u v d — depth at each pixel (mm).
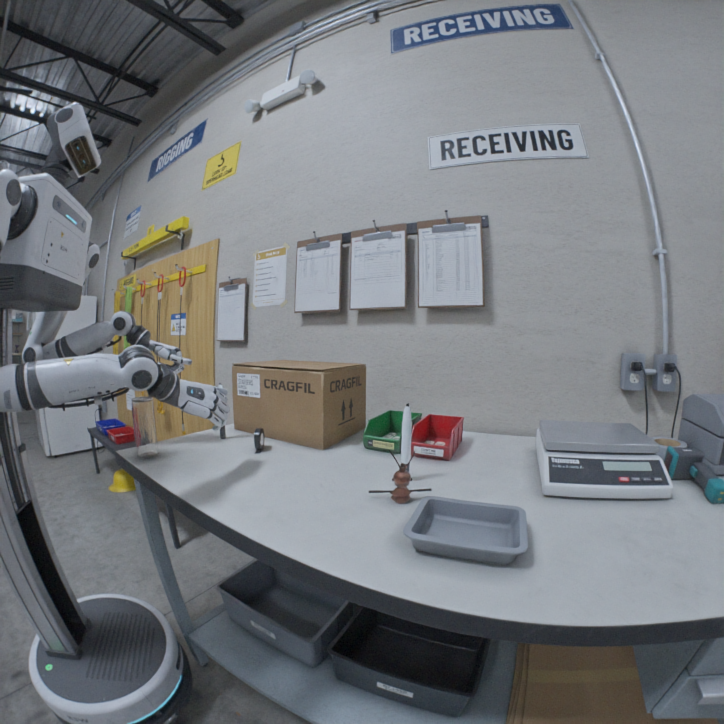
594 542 341
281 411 867
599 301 829
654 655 226
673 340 713
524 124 885
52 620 359
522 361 951
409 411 617
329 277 1220
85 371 365
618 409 807
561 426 694
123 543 1289
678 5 405
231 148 1571
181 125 1914
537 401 930
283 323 1381
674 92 564
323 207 1273
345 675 577
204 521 451
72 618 480
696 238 641
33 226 347
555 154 847
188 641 672
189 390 552
